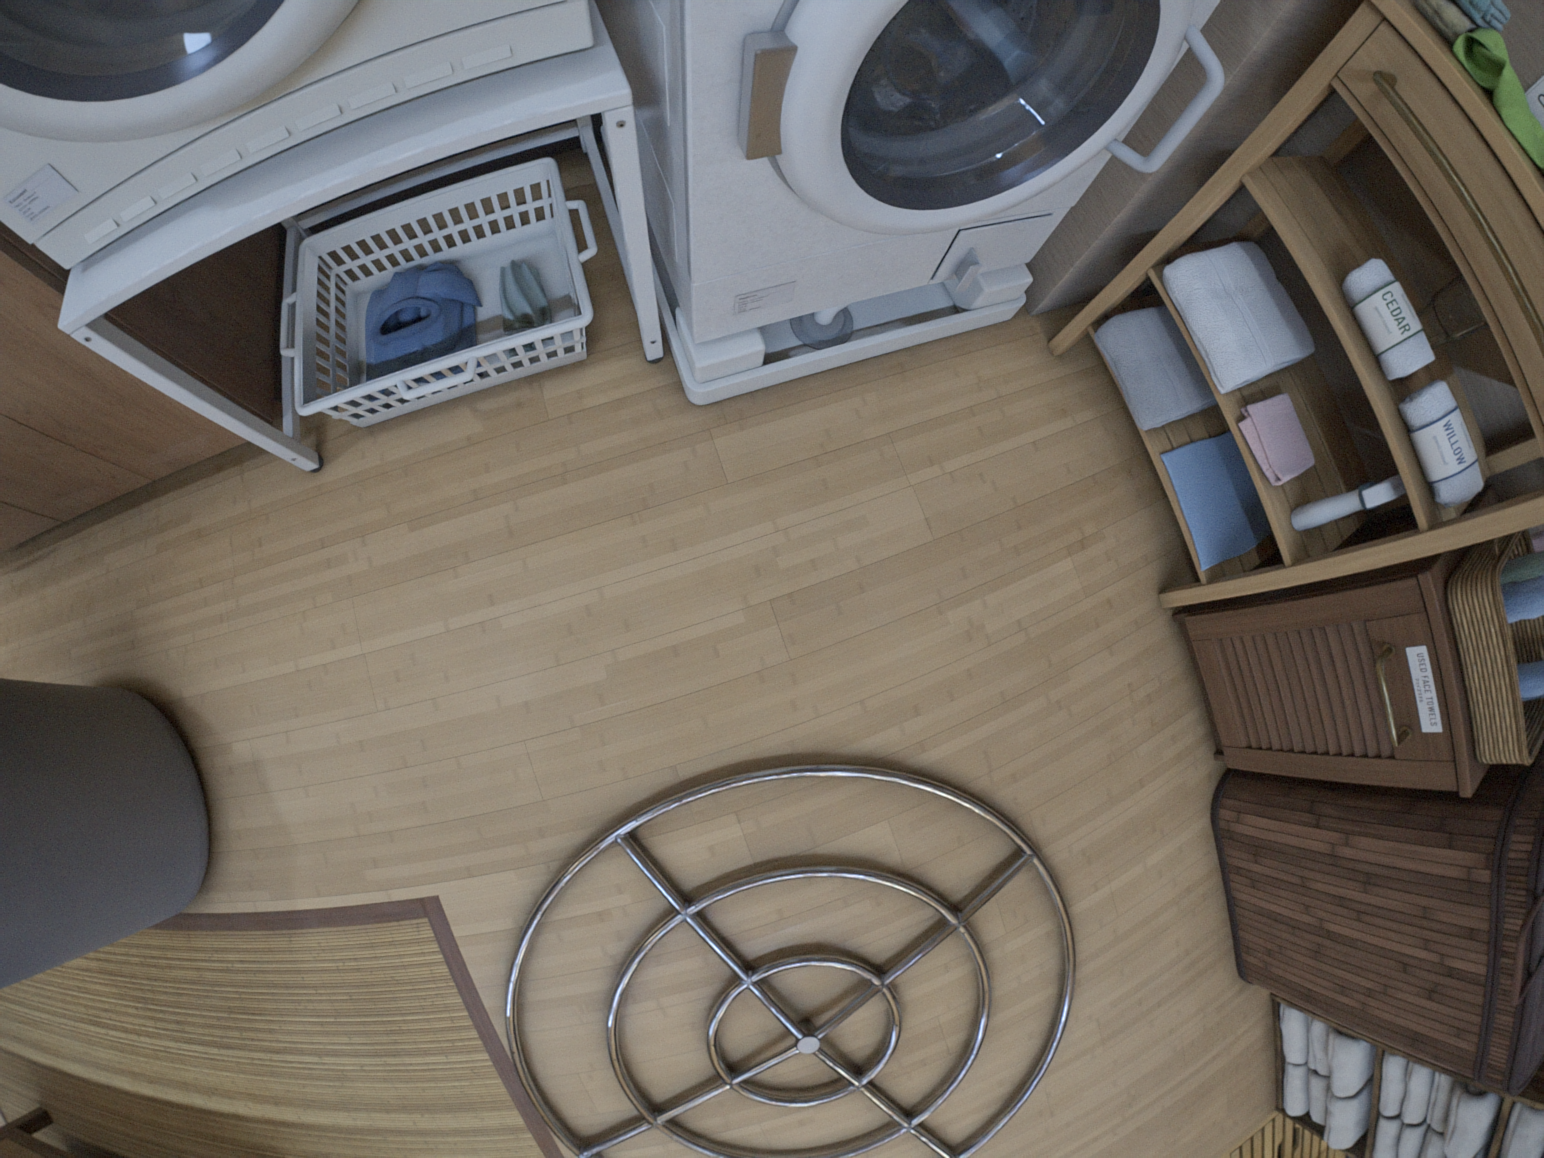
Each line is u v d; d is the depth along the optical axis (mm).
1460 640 357
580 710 827
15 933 273
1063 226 888
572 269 863
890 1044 642
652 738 818
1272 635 656
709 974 703
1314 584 607
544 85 481
